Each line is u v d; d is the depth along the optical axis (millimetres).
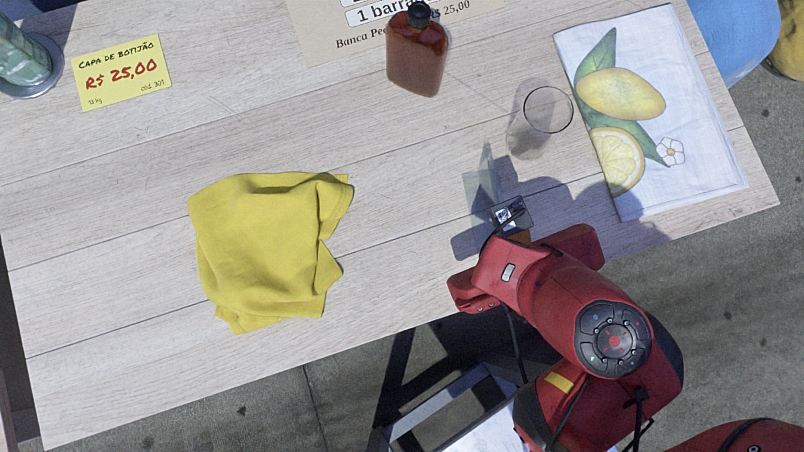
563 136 943
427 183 927
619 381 554
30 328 881
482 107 952
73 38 972
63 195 920
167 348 876
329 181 924
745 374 1600
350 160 933
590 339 506
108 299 889
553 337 542
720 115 951
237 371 870
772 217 1685
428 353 1608
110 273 897
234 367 871
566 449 512
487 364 1410
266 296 853
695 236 1674
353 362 1602
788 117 1744
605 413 554
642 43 967
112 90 952
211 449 1557
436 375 1596
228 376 868
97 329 881
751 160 936
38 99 951
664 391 556
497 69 965
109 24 977
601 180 929
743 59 1322
